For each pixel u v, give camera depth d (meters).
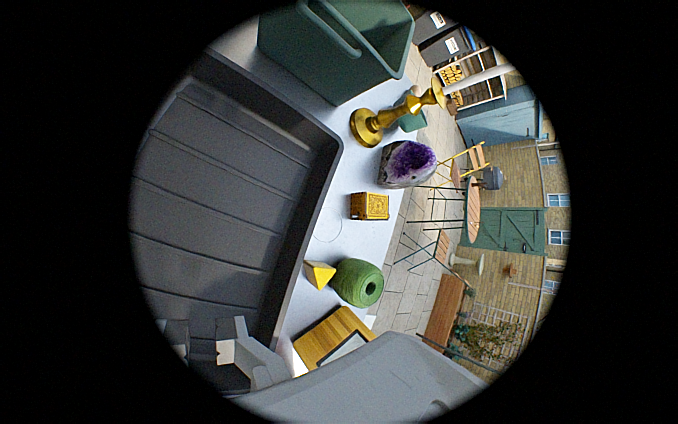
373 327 1.653
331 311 0.273
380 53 0.247
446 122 3.020
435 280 2.707
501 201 3.033
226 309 0.167
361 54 0.149
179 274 0.136
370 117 0.284
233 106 0.165
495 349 2.043
